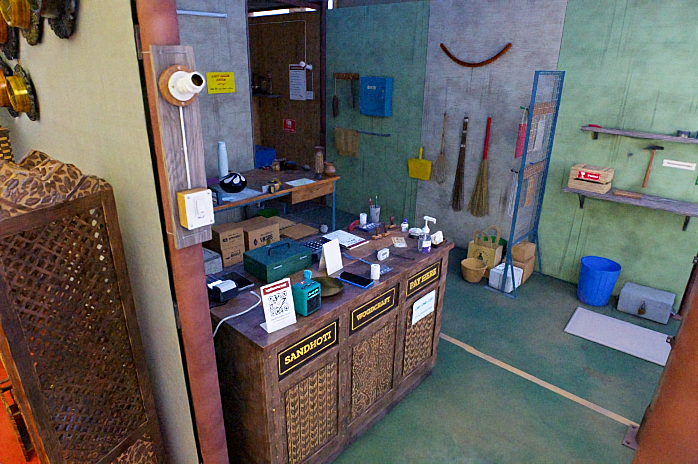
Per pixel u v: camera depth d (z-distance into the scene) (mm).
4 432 2117
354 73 4718
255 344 1465
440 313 2450
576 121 3377
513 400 2409
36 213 1075
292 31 5206
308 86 5266
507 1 3484
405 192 4696
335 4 5050
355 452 2074
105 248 1326
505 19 3533
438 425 2237
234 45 4133
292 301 1567
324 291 1791
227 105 4248
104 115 1303
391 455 2060
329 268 1936
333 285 1840
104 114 1301
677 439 442
